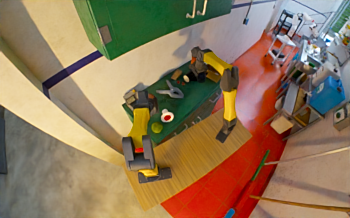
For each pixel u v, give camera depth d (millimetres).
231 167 1544
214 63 690
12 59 277
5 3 201
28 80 339
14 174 1228
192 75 1098
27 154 1443
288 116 1459
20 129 1667
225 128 803
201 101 1038
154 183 684
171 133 910
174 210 1257
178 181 695
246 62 2832
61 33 408
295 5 3745
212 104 1379
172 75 1187
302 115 1413
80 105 700
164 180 696
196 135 862
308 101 1202
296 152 1232
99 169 1474
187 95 1059
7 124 1689
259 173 1480
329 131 889
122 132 1245
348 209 322
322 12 3111
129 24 382
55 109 493
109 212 1192
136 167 382
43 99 423
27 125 1727
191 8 523
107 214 1176
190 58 1309
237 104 2122
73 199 1216
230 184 1421
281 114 1696
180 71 1169
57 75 497
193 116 1072
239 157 1618
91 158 1545
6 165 1250
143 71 943
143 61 878
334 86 895
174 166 745
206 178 1472
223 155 785
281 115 1662
